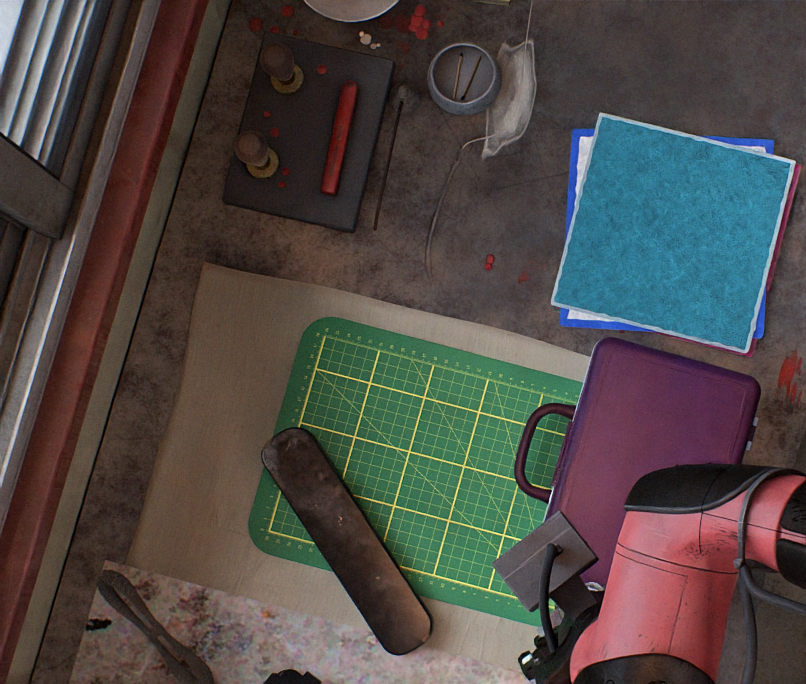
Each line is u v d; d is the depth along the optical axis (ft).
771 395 5.897
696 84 5.991
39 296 5.083
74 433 5.171
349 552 5.765
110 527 5.855
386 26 6.005
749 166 5.939
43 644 5.820
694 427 5.707
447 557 5.837
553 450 5.869
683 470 4.462
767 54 6.000
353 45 6.001
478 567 5.834
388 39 6.003
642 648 4.401
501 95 5.986
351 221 5.888
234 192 5.896
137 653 5.814
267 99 5.924
